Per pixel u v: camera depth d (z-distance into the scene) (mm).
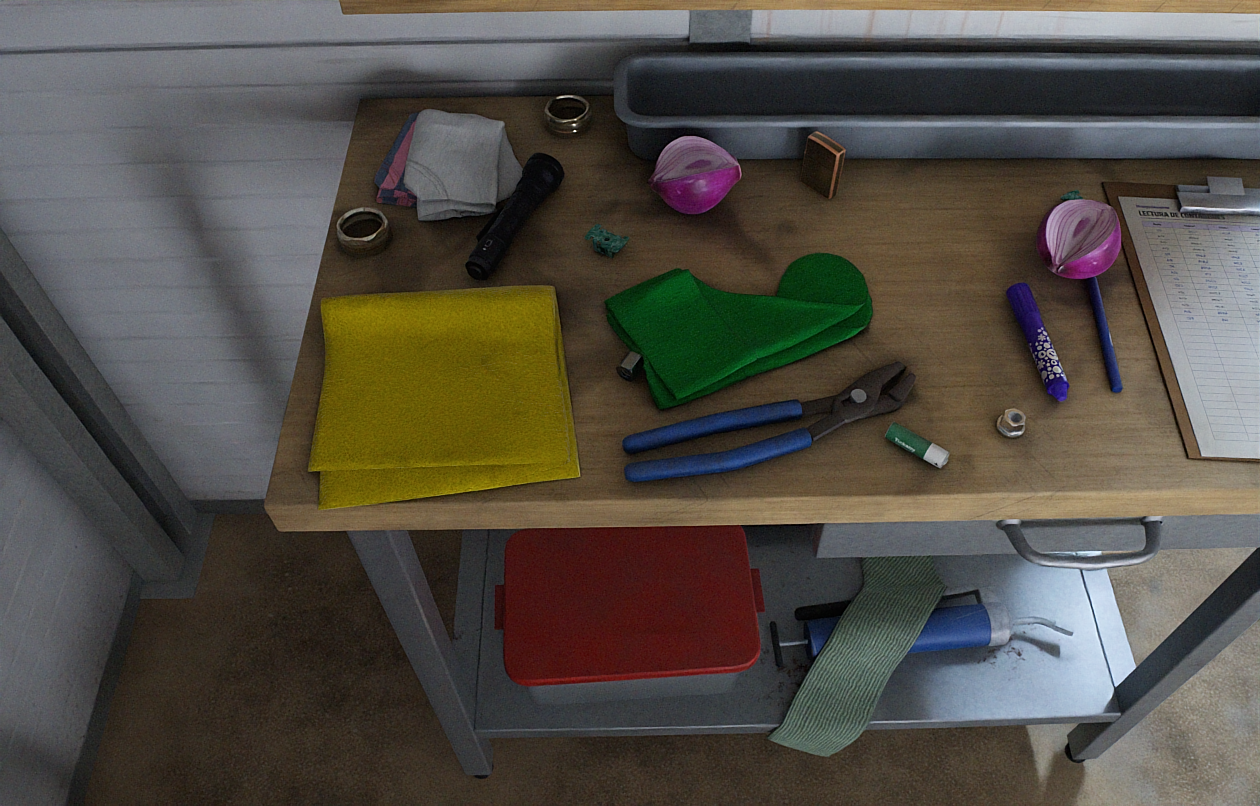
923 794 1474
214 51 1011
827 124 943
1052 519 877
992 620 1341
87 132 1087
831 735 1316
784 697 1335
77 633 1456
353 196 965
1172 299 890
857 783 1483
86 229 1202
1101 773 1491
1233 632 1109
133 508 1511
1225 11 863
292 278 1279
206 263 1253
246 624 1623
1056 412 821
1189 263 916
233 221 1198
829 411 820
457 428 800
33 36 989
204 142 1103
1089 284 897
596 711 1322
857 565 1449
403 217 948
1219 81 1025
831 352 856
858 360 851
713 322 858
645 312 862
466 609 1406
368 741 1514
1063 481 782
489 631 1387
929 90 1029
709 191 906
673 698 1333
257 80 1040
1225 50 1034
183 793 1465
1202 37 1023
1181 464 792
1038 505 789
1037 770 1494
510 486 777
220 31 993
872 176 986
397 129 1023
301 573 1677
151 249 1231
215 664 1582
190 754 1499
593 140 1014
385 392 820
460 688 1218
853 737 1316
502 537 1472
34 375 1260
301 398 824
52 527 1398
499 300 855
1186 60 1008
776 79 1017
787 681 1348
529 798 1468
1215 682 1574
